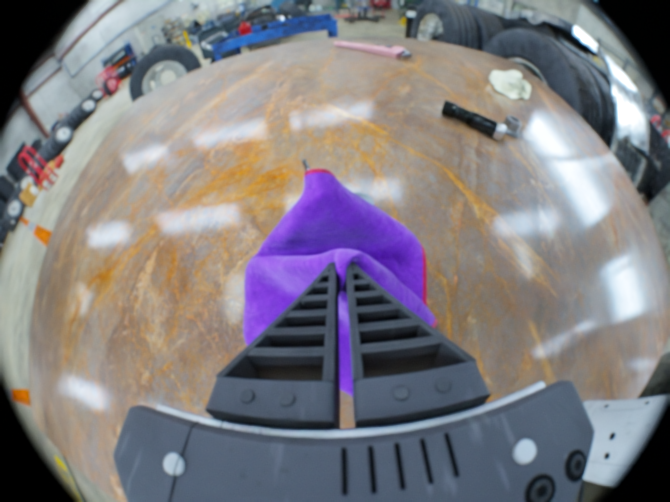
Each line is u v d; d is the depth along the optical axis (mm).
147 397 162
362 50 515
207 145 328
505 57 733
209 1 5479
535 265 209
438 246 226
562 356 160
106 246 253
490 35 995
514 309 191
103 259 242
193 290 216
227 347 191
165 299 212
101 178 349
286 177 276
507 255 217
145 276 226
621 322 155
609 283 185
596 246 213
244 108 375
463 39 1071
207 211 262
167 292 216
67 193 1905
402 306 83
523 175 272
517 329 182
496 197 252
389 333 75
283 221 191
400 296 141
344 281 112
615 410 69
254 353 67
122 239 255
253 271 197
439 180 265
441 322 193
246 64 532
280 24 1003
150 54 1253
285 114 348
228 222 251
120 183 321
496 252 219
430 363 70
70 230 287
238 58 591
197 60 1678
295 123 332
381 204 251
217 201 267
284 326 84
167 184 295
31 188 2208
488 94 396
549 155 300
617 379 121
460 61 512
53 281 231
